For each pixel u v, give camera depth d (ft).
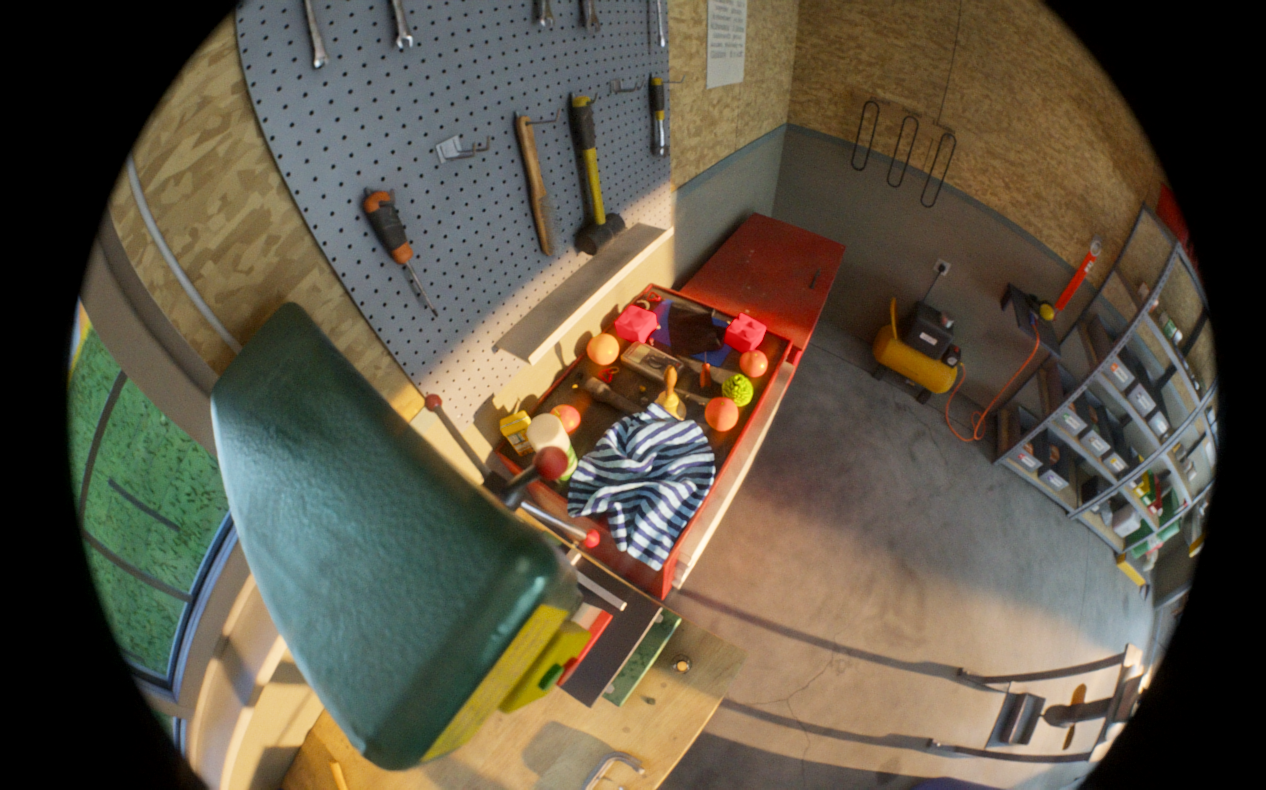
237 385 0.648
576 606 0.894
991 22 1.289
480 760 1.654
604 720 1.870
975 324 5.310
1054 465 4.967
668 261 3.800
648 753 1.733
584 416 2.880
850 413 6.411
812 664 4.216
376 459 0.513
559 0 1.076
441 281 1.603
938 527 5.072
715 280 4.149
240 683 0.850
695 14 1.901
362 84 0.736
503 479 0.991
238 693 0.804
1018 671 3.243
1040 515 4.769
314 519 0.454
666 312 3.447
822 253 4.477
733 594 4.898
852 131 4.369
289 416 0.573
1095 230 2.277
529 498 3.533
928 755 2.944
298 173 0.747
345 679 0.323
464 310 1.821
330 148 0.801
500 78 1.199
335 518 0.457
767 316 3.805
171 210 0.356
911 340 5.683
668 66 2.012
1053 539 4.414
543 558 0.459
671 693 1.963
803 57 3.767
